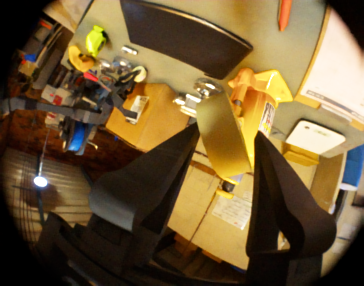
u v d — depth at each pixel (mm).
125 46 326
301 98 235
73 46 385
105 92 796
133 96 598
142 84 594
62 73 2792
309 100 223
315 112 246
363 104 107
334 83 138
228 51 222
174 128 635
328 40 86
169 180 57
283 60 182
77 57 438
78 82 3299
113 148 5837
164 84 513
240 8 129
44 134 3039
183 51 274
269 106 250
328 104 189
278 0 87
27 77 1397
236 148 63
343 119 175
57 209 1888
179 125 658
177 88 520
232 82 321
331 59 107
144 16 192
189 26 195
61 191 2546
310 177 1526
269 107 250
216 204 2083
